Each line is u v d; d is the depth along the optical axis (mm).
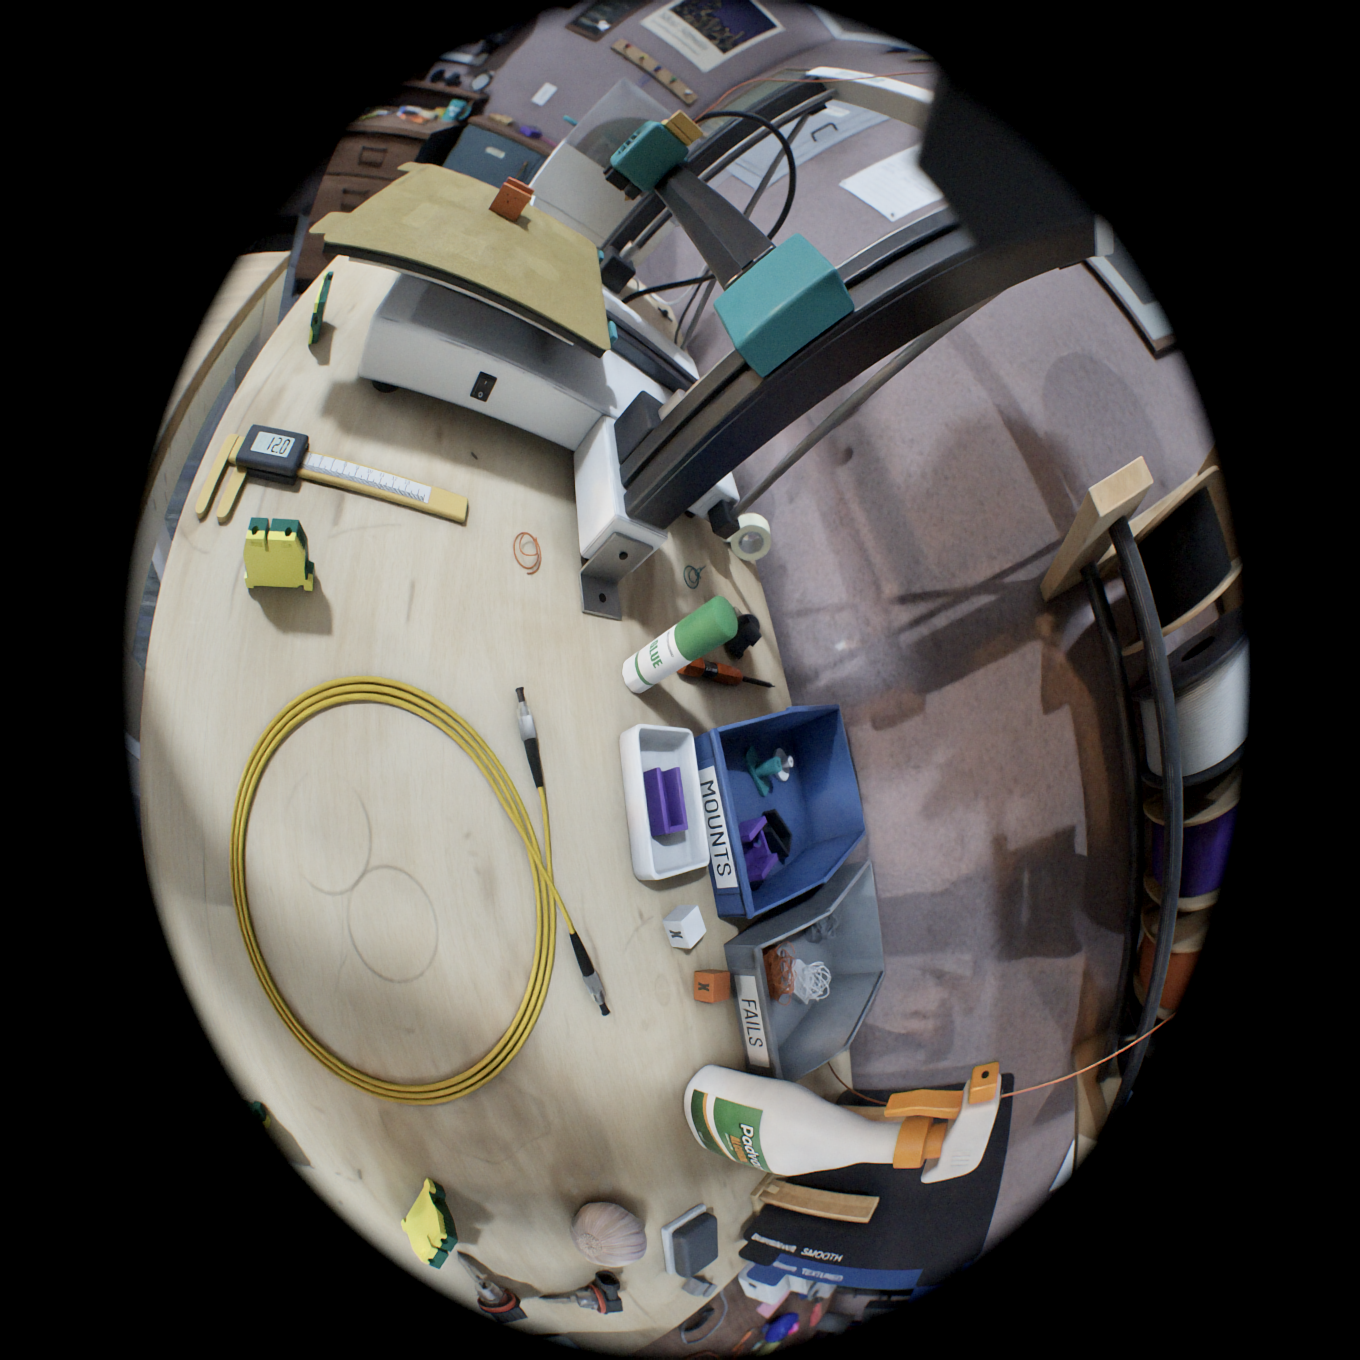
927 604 392
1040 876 262
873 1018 380
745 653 444
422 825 155
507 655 223
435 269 124
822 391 185
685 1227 128
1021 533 303
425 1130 82
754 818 358
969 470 346
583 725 252
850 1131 129
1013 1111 176
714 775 294
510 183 166
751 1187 192
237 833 67
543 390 234
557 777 226
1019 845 290
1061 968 209
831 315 137
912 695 403
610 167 208
